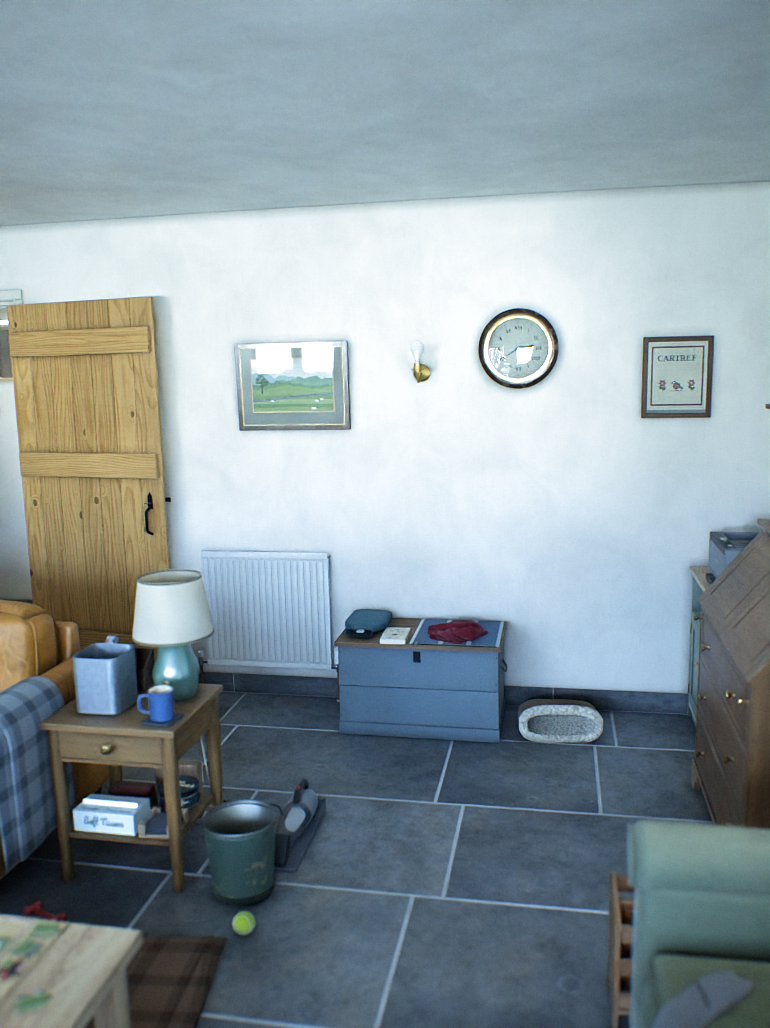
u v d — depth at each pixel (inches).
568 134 114.51
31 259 174.14
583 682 166.97
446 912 105.89
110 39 77.96
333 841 122.57
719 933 72.72
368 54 83.54
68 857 113.31
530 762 145.61
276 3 71.24
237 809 114.31
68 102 95.81
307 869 115.78
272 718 166.59
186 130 108.46
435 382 162.99
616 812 128.62
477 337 160.21
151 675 122.43
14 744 104.69
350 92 95.07
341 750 151.91
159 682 115.69
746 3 72.91
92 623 180.65
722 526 157.46
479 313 159.44
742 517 156.55
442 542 167.71
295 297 165.34
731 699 108.05
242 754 151.15
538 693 168.42
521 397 160.47
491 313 159.04
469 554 167.10
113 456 171.39
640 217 151.61
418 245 159.51
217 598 175.81
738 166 135.10
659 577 161.06
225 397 171.17
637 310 154.21
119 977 73.79
